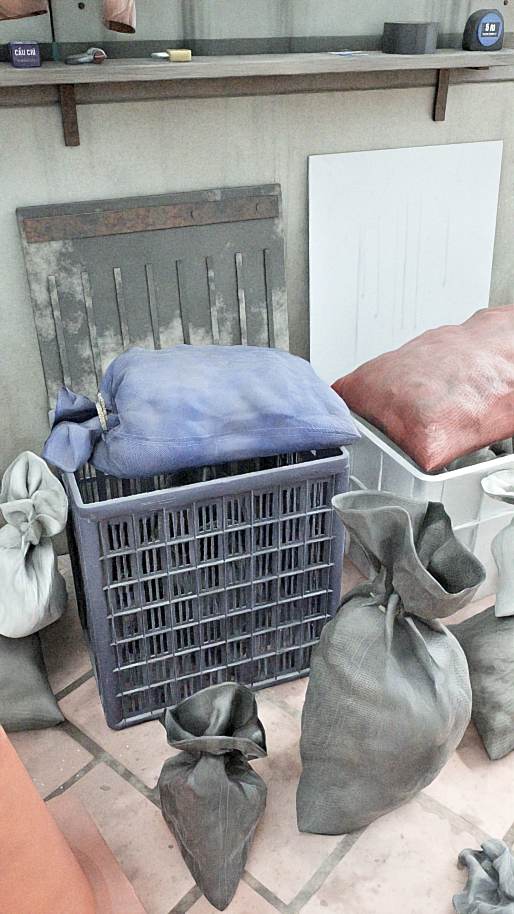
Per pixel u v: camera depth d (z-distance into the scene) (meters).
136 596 1.210
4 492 1.281
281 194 1.531
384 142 1.580
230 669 1.360
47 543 1.263
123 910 1.038
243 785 1.077
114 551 1.154
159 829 1.183
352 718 1.074
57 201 1.387
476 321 1.524
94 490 1.581
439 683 1.063
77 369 1.487
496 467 1.428
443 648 1.102
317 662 1.134
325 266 1.632
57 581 1.313
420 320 1.778
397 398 1.435
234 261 1.538
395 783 1.097
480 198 1.715
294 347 1.727
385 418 1.460
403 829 1.182
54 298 1.426
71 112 1.321
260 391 1.171
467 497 1.435
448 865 1.134
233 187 1.501
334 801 1.143
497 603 1.364
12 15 1.038
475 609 1.598
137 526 1.147
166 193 1.456
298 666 1.412
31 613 1.232
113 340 1.496
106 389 1.235
